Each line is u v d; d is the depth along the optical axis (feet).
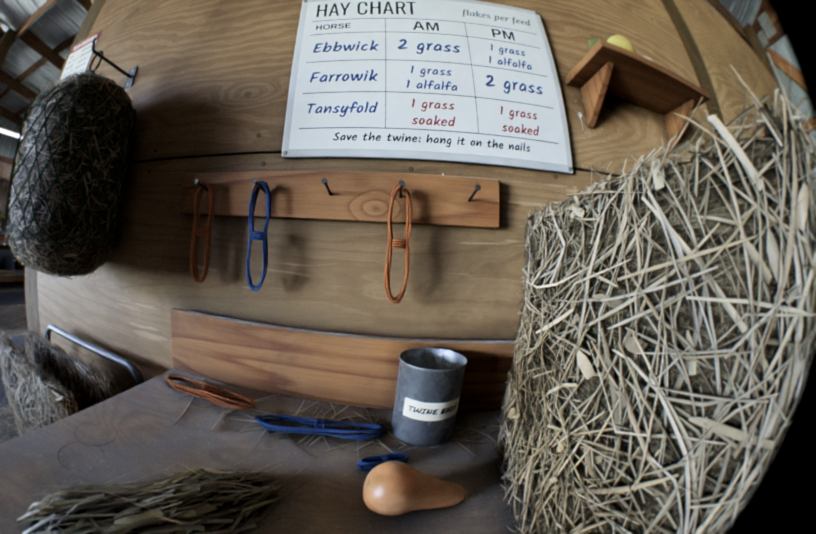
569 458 0.462
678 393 0.216
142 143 2.206
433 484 0.785
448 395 1.238
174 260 2.069
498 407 1.508
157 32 2.315
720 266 0.189
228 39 2.131
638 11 1.464
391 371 1.641
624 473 0.245
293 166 1.950
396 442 1.275
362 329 1.813
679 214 0.311
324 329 1.852
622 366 0.411
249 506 0.748
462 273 1.732
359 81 1.862
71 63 2.618
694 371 0.194
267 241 1.949
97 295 2.217
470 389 1.552
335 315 1.846
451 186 1.707
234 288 1.970
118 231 1.969
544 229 1.077
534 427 0.723
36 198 1.354
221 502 0.686
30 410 1.183
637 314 0.371
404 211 1.746
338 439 1.301
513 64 1.687
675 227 0.321
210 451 1.066
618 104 1.557
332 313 1.850
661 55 1.423
